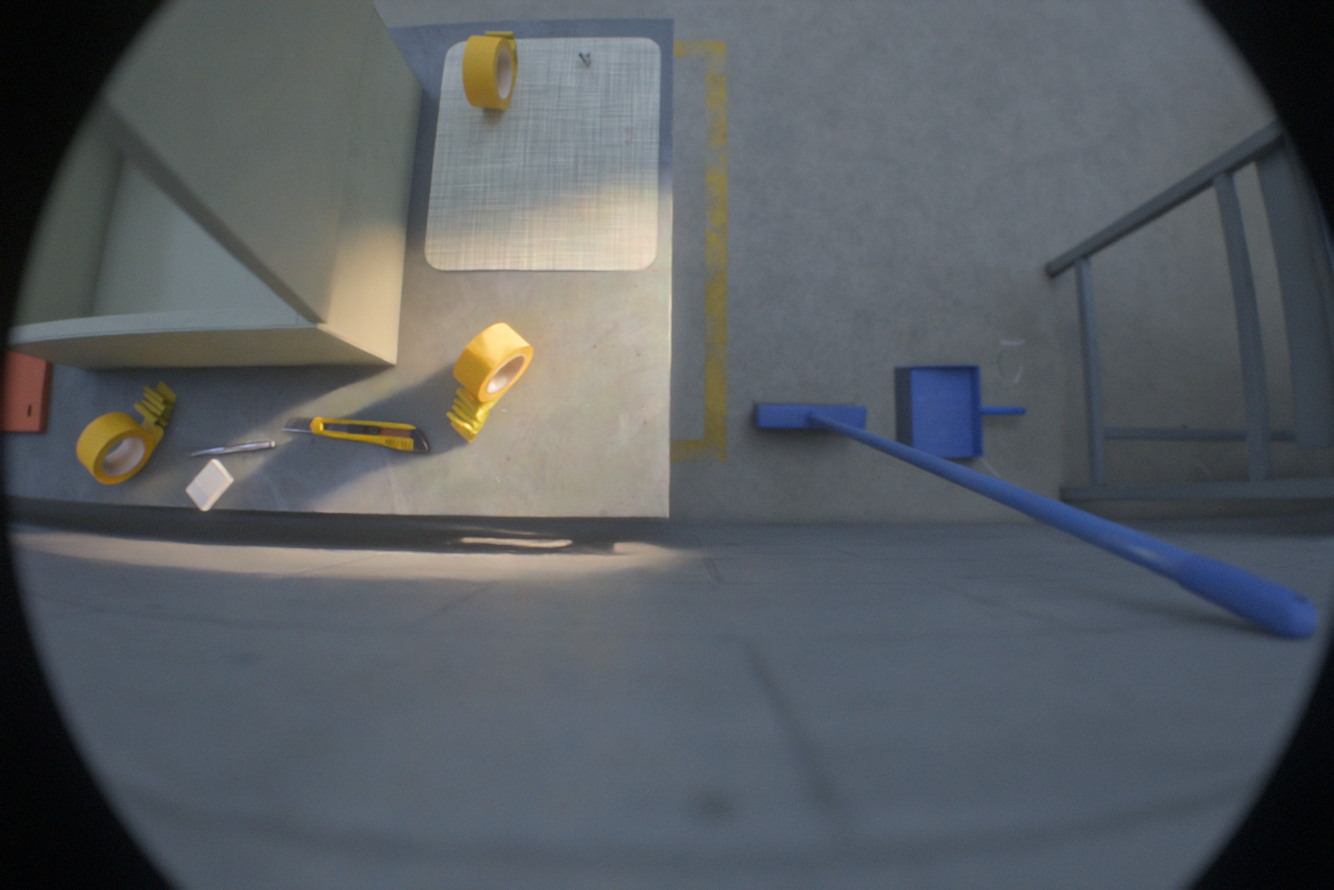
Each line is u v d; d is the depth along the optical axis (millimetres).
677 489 1527
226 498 718
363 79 613
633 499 728
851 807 146
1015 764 166
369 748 174
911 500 1536
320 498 721
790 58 1644
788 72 1640
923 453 795
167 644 264
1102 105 1657
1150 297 1602
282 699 209
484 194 758
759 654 297
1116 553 418
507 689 238
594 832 135
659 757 178
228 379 732
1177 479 1555
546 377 740
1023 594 461
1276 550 678
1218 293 1609
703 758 178
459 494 725
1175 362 1586
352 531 1065
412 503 723
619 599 445
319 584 474
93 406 725
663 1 1655
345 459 726
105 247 743
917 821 138
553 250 753
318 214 497
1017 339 1581
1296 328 868
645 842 131
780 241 1592
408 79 726
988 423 1558
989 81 1653
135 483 717
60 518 984
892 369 1566
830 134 1624
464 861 120
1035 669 260
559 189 760
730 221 1595
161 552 617
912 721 205
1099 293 1599
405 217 748
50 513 1090
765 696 234
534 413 735
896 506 1534
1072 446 1557
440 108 768
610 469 731
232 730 176
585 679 254
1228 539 883
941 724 201
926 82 1647
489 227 754
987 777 159
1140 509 1545
